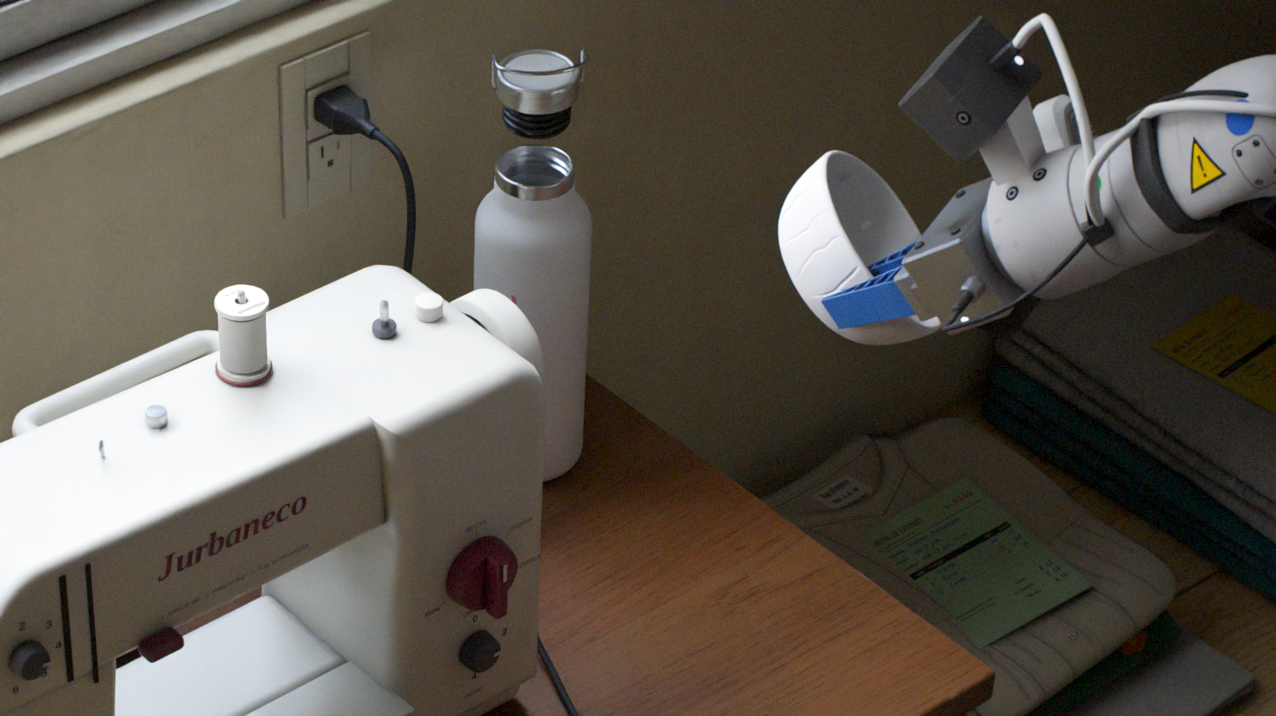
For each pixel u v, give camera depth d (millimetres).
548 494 2205
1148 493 2649
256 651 1967
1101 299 2721
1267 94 1646
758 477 2666
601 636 2095
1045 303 2716
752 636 2095
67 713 1784
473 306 1926
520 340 1916
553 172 2120
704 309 2511
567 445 2196
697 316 2509
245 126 2111
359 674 1951
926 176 2608
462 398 1843
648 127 2363
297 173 2154
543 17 2237
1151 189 1708
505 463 1890
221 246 2151
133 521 1748
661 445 2246
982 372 2798
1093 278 1774
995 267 1802
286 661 1960
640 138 2364
